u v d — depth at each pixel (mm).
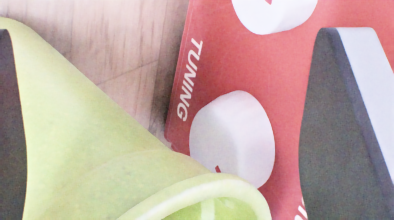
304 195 89
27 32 170
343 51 74
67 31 194
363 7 169
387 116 67
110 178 120
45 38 188
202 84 225
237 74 211
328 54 76
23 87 143
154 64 233
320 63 80
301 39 187
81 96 146
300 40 188
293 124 196
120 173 121
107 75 216
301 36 187
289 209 205
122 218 108
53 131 133
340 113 72
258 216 145
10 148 77
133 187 118
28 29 174
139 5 212
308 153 86
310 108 85
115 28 209
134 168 123
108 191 117
